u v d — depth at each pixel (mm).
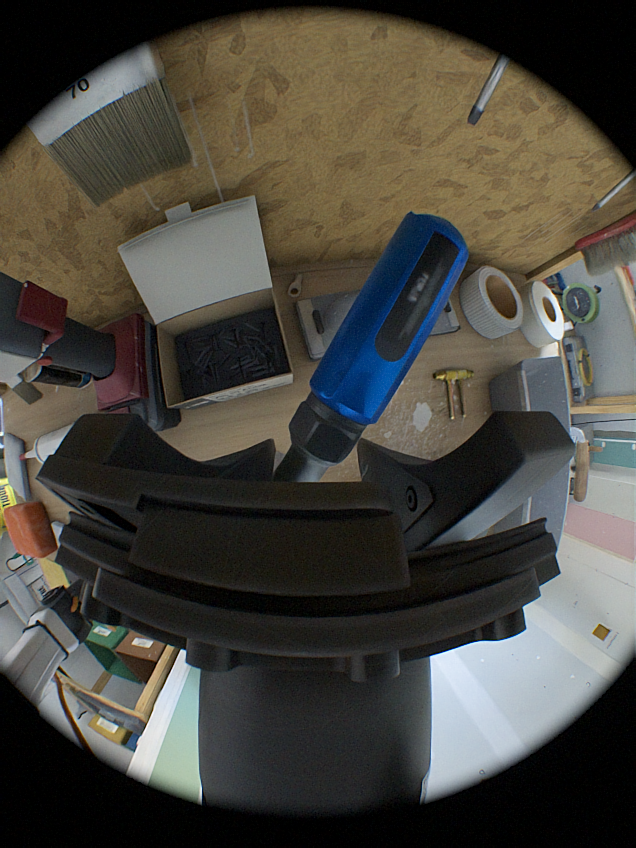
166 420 234
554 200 105
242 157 108
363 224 217
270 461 132
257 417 280
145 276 165
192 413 274
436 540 52
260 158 113
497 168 100
